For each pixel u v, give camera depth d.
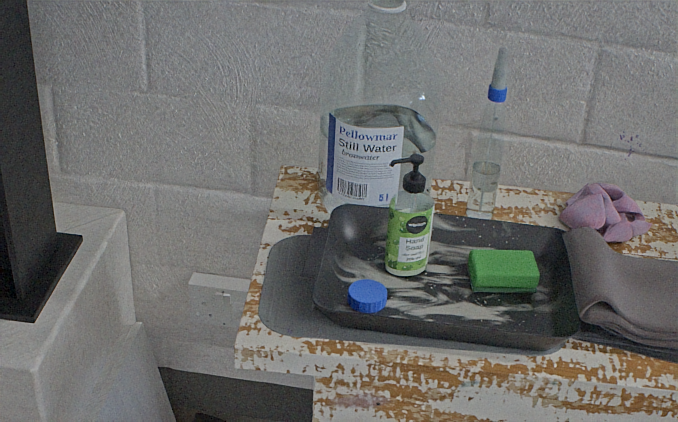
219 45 1.870
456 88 1.840
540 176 1.925
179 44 1.882
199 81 1.926
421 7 1.748
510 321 1.477
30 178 1.838
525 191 1.732
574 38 1.732
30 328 1.873
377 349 1.438
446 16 1.752
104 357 2.166
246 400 2.468
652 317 1.430
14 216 1.799
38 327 1.875
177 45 1.884
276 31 1.830
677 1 1.644
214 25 1.844
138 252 2.230
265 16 1.814
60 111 2.025
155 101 1.973
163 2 1.829
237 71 1.899
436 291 1.520
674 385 1.403
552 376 1.409
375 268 1.556
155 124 2.008
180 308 2.313
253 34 1.842
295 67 1.871
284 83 1.899
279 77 1.892
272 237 1.617
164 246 2.205
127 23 1.870
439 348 1.442
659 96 1.767
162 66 1.919
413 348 1.441
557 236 1.565
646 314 1.432
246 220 2.121
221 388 2.454
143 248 2.220
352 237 1.600
